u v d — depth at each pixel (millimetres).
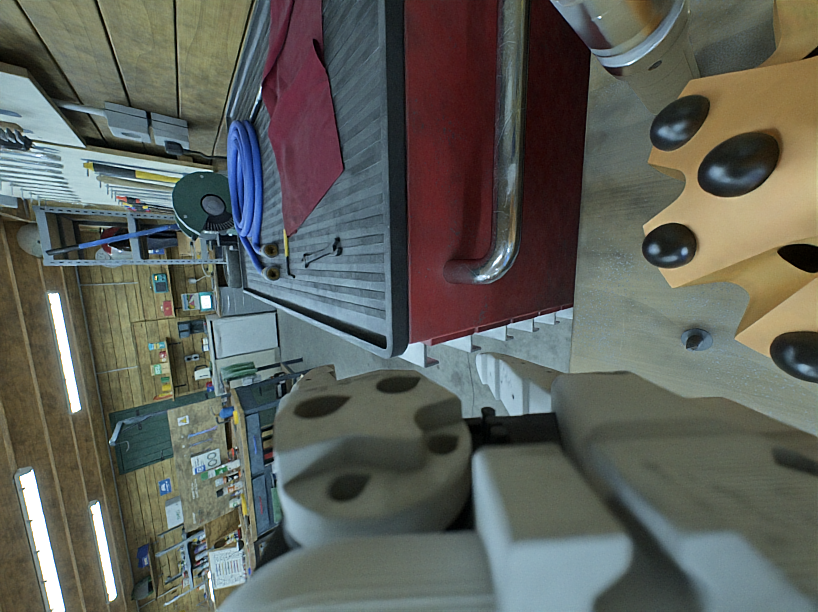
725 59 124
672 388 149
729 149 58
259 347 4280
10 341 2251
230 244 1032
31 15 453
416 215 220
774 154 54
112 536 3658
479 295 282
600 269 169
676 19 88
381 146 198
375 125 222
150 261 2191
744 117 61
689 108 69
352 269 276
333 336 2756
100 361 3634
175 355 4070
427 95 215
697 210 70
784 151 54
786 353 62
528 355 1163
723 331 132
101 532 3134
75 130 770
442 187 235
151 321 3869
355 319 282
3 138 654
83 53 535
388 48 186
